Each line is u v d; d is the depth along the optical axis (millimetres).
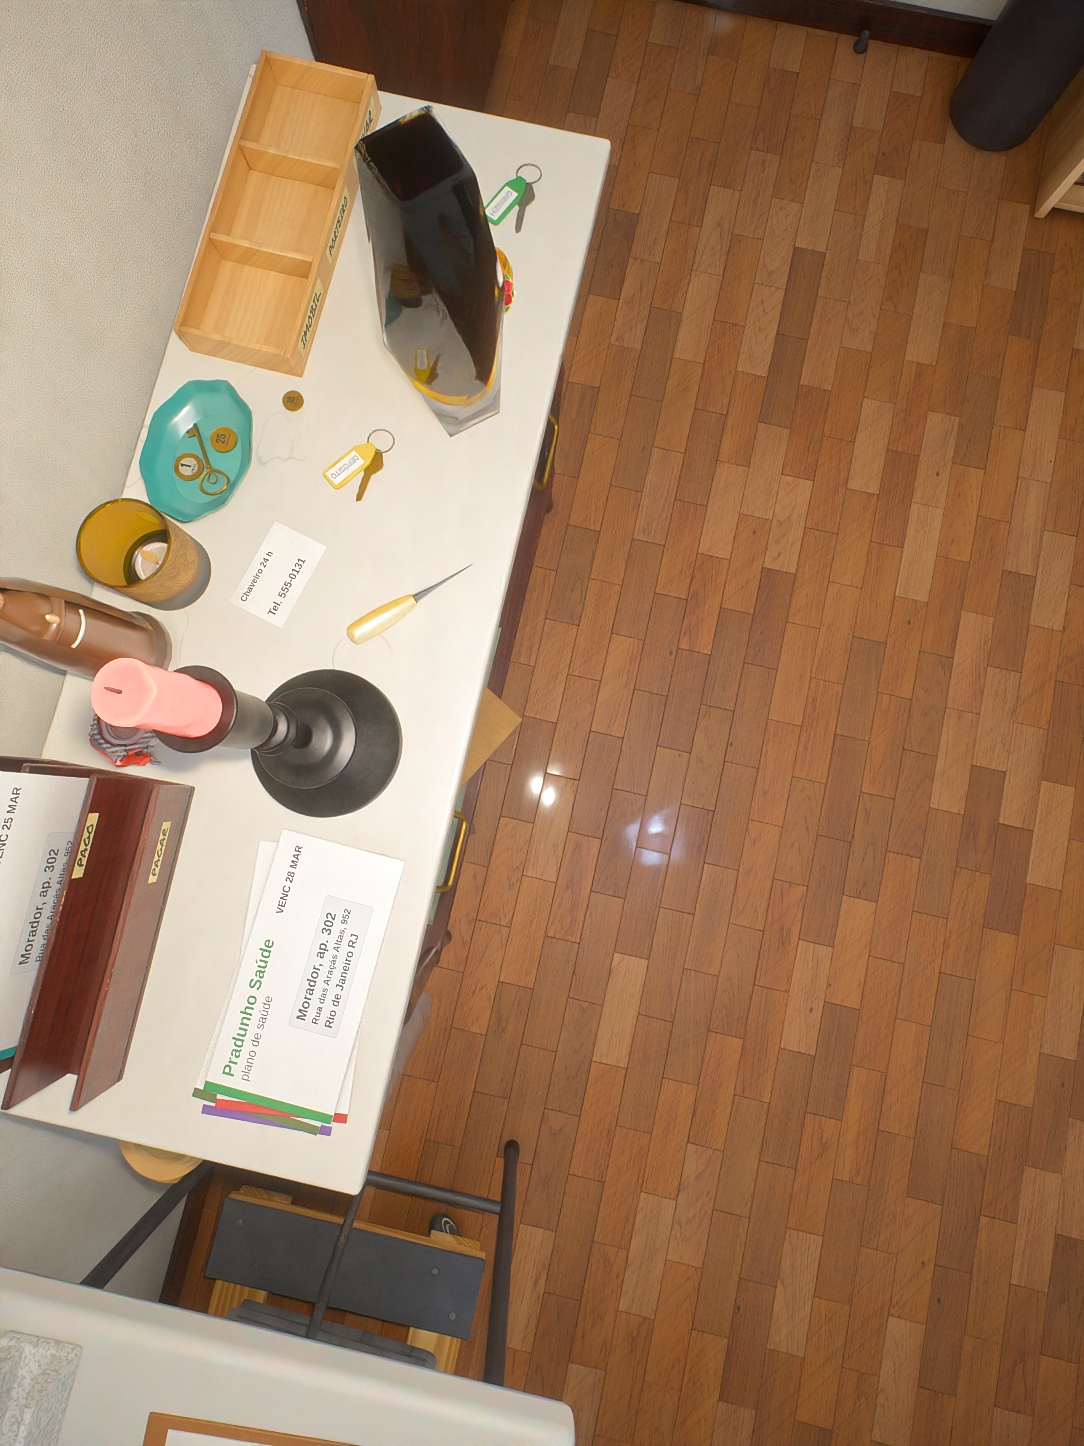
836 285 1534
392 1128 1334
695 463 1487
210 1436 605
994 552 1467
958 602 1454
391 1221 1316
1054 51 1365
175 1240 1247
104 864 568
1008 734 1423
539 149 682
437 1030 1355
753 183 1561
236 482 631
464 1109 1338
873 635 1446
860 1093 1344
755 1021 1358
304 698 552
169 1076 584
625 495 1478
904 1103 1343
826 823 1402
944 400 1504
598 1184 1324
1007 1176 1329
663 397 1505
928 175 1564
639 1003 1362
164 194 647
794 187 1560
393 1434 609
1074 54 1370
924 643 1444
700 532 1470
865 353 1516
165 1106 581
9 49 477
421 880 603
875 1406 1285
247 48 719
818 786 1410
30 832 529
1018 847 1398
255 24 723
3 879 515
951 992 1366
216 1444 604
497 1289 935
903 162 1567
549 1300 1302
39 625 485
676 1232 1315
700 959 1371
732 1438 1277
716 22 1605
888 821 1403
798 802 1407
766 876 1390
